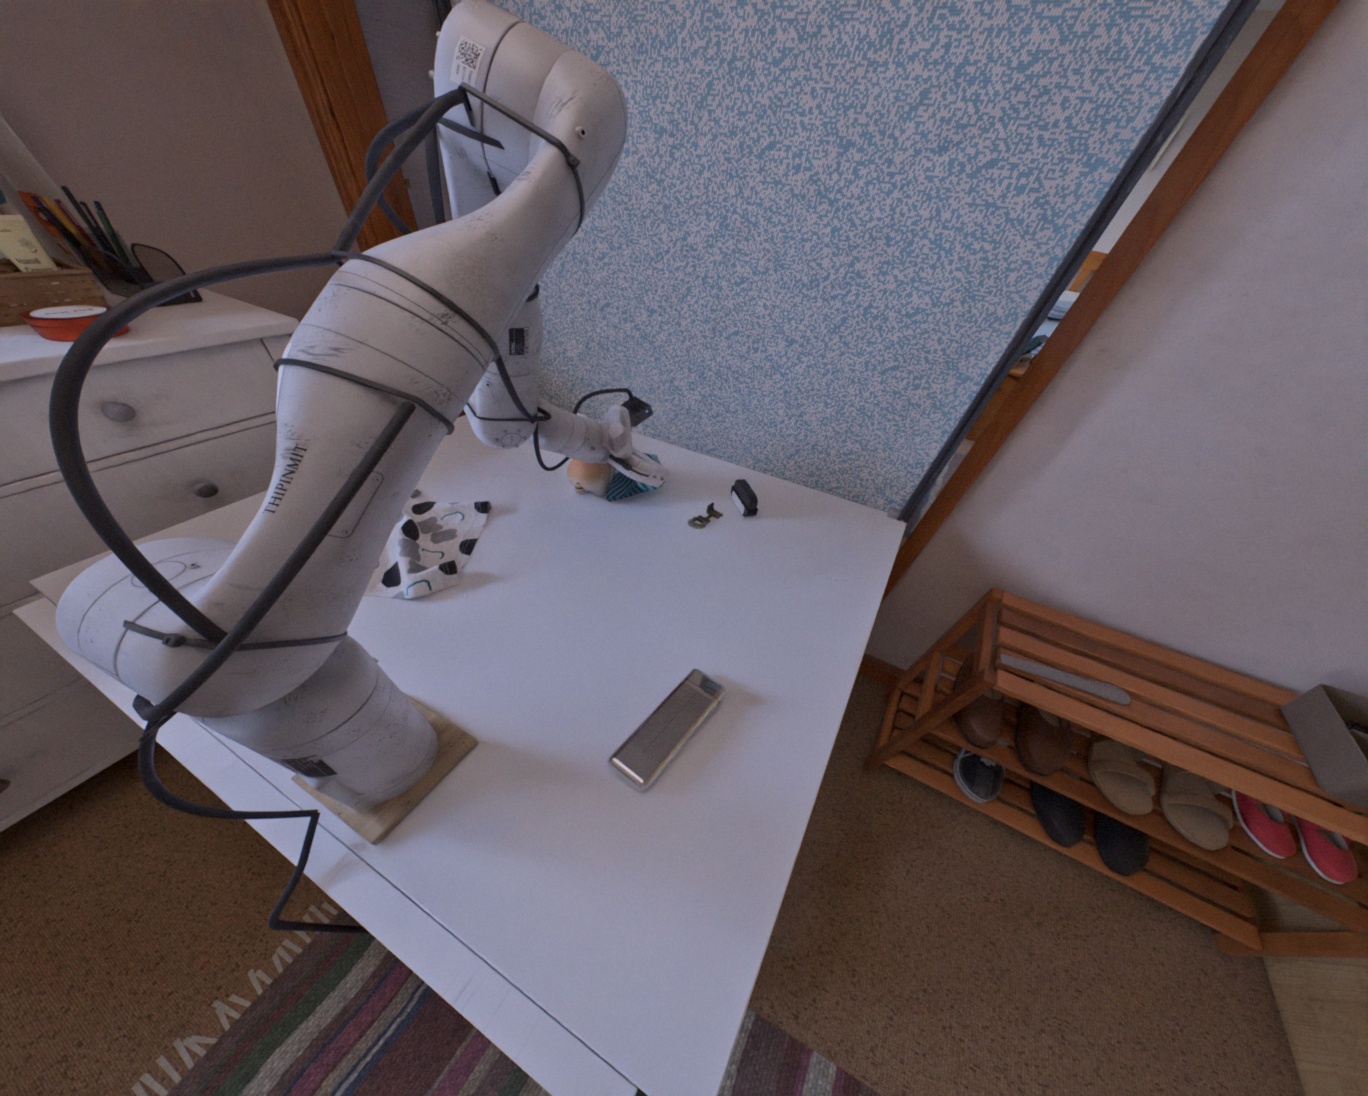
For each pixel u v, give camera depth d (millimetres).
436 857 403
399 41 1179
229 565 217
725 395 902
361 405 239
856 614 676
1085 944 901
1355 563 669
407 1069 708
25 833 900
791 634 635
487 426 508
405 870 394
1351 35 430
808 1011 796
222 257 1092
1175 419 665
